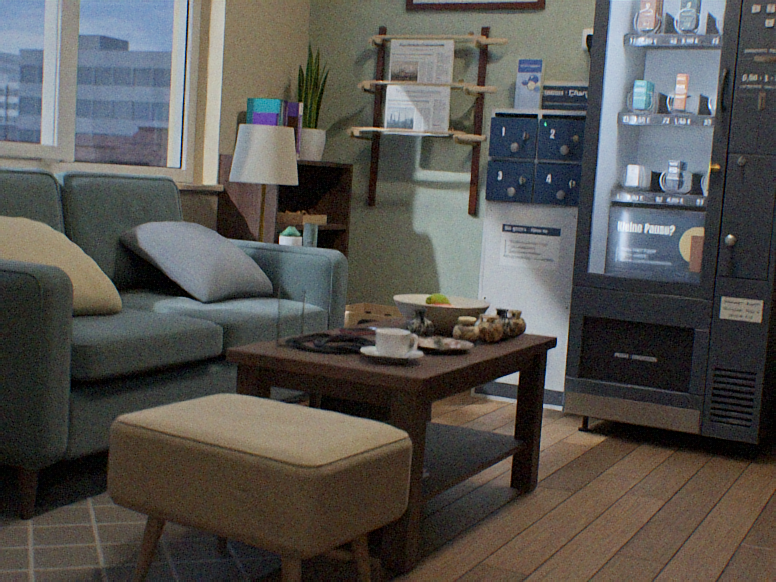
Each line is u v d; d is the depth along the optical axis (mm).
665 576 2524
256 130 4098
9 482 2891
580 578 2472
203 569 2357
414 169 4857
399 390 2393
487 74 4683
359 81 4953
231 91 4569
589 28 4479
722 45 3621
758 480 3452
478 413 4174
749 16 3575
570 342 3899
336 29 4989
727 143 3627
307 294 3688
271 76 4820
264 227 4462
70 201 3391
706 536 2843
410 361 2553
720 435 3689
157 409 2258
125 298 3394
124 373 2753
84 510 2700
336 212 5000
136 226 3619
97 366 2647
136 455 2149
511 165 4356
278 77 4870
